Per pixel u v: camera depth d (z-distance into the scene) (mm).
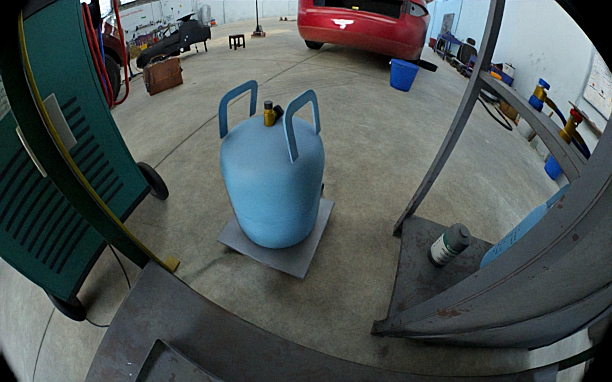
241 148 386
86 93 289
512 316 171
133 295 366
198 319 359
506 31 1687
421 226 614
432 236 588
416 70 1492
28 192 185
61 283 294
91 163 377
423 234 594
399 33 1531
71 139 217
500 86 190
